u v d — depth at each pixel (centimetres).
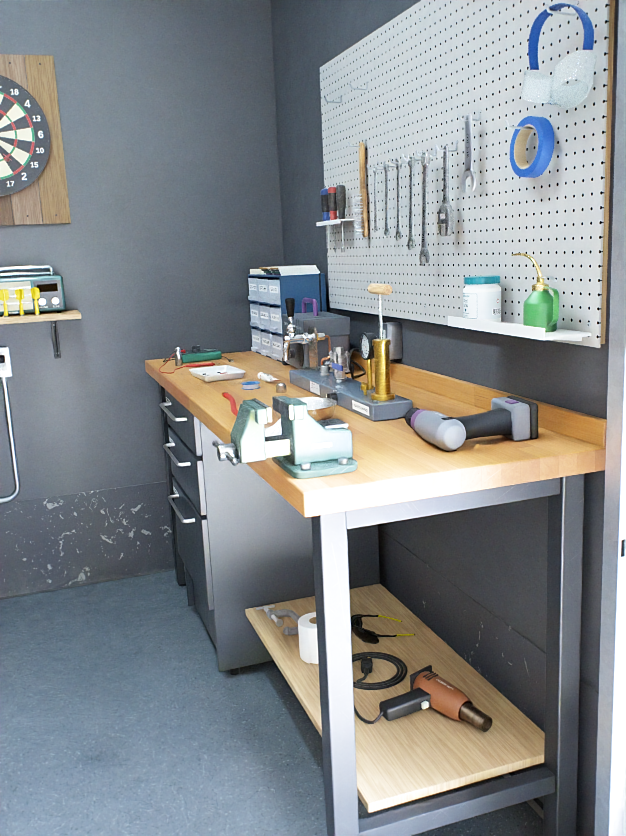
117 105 298.0
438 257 200.7
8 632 287.2
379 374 183.6
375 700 193.4
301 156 295.3
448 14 183.6
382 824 154.7
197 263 318.1
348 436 144.2
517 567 186.4
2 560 313.5
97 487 320.9
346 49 246.0
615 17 137.4
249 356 303.7
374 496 135.4
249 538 242.7
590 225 145.7
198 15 301.7
